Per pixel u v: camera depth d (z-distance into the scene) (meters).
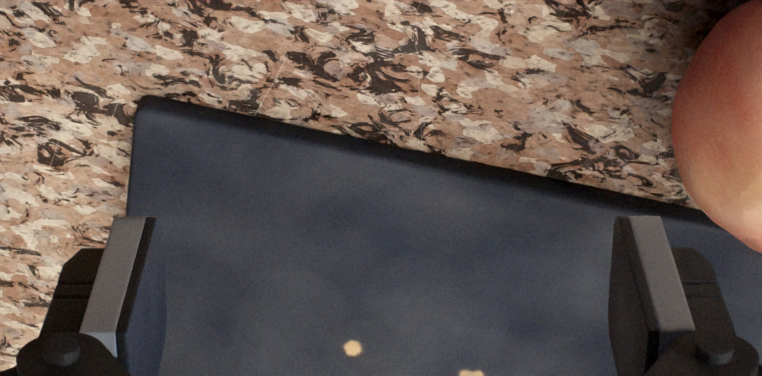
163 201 0.578
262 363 0.617
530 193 0.556
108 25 0.550
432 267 0.580
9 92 0.572
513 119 0.552
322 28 0.540
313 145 0.556
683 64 0.531
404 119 0.557
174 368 0.625
